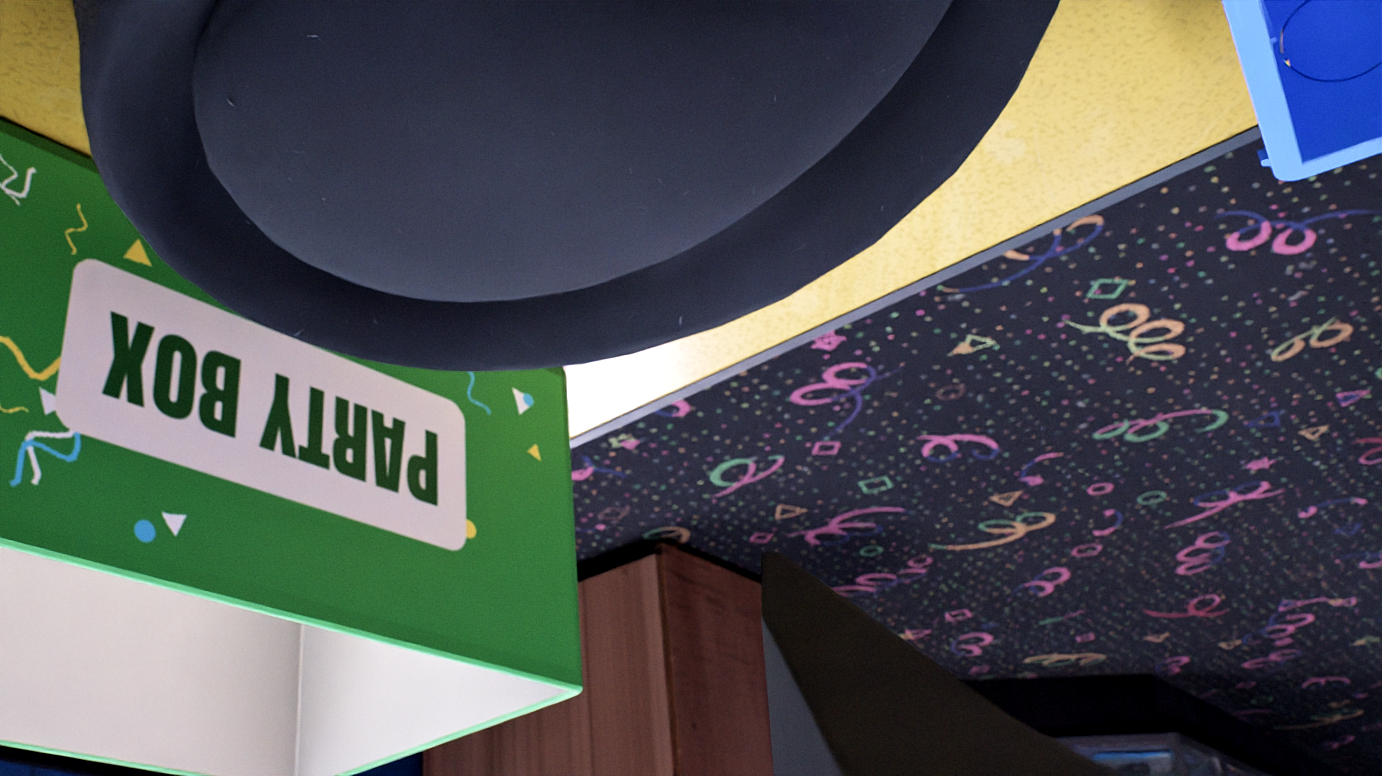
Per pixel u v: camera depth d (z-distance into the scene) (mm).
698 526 2391
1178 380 2022
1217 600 2841
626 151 241
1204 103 336
